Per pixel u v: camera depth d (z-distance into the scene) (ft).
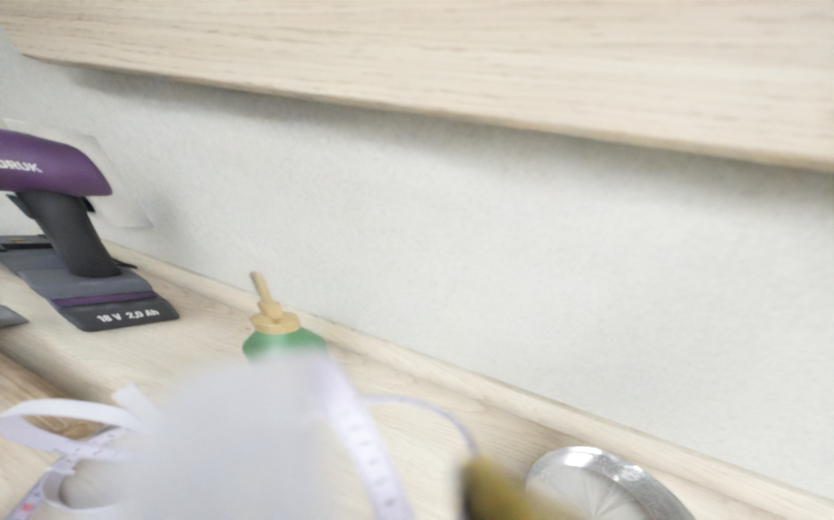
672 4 0.318
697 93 0.354
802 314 0.533
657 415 0.846
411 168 0.636
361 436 0.313
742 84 0.336
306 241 0.935
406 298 0.931
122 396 0.459
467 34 0.399
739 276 0.531
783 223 0.459
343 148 0.667
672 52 0.341
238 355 1.088
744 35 0.314
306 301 1.184
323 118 0.638
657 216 0.518
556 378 0.908
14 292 1.181
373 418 0.928
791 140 0.350
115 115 0.888
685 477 0.933
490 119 0.464
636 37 0.343
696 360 0.679
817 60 0.306
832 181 0.410
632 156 0.476
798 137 0.346
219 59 0.562
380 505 0.291
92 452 0.633
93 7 0.592
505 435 0.972
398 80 0.468
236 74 0.569
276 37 0.496
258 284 0.465
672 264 0.561
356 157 0.669
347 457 0.781
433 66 0.438
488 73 0.418
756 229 0.477
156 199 1.111
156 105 0.798
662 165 0.469
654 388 0.783
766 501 0.859
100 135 0.982
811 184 0.419
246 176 0.846
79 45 0.670
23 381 0.727
